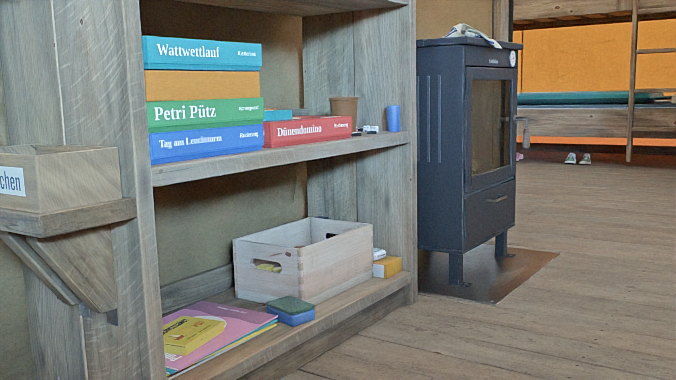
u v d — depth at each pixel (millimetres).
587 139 5313
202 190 1581
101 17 909
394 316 1596
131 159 917
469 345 1404
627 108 4259
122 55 895
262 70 1710
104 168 889
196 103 1044
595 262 2030
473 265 2022
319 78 1742
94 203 879
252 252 1443
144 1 1385
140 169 924
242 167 1107
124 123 914
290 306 1326
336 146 1341
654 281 1827
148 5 1393
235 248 1473
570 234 2417
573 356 1333
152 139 972
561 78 5349
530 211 2879
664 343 1388
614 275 1889
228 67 1104
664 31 4877
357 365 1318
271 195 1774
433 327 1516
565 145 5378
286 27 1789
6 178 850
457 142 1737
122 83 904
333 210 1781
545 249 2207
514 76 2017
